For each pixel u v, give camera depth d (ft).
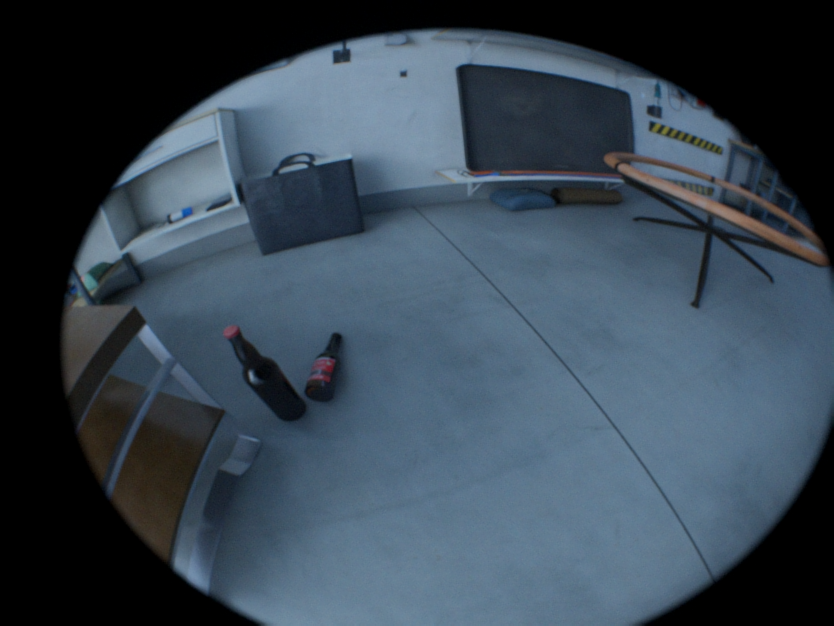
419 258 3.738
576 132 4.318
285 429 2.128
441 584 1.360
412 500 1.782
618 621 1.013
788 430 1.843
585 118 4.123
